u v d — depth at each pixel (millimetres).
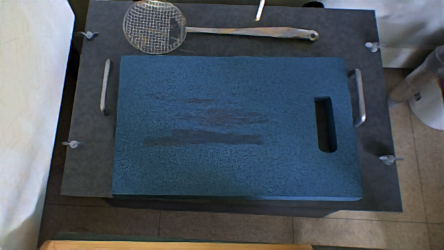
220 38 766
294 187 631
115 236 650
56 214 958
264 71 702
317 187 631
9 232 537
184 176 640
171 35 770
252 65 706
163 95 689
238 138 660
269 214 943
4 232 523
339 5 859
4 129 514
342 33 765
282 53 753
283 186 632
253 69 703
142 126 670
